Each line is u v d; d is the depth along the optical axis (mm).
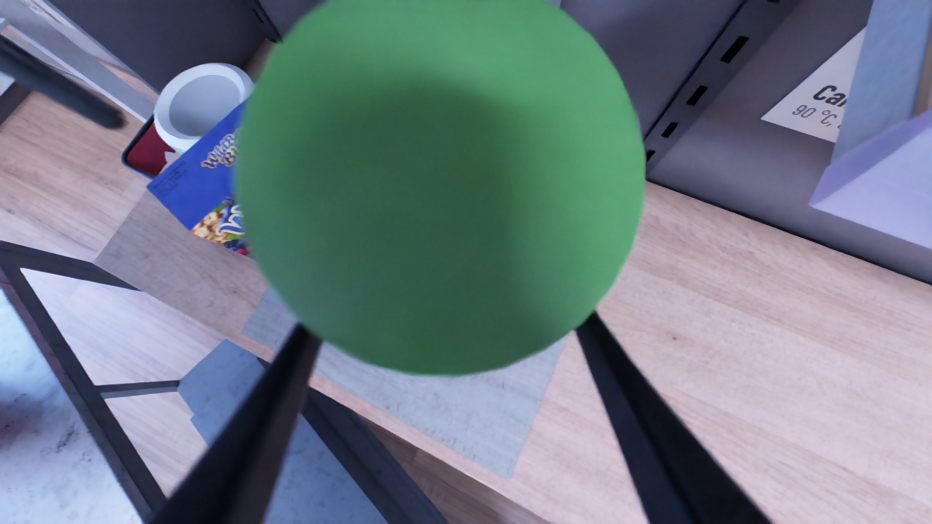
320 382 417
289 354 78
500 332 73
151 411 1305
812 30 250
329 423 1048
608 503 366
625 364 77
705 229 437
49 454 417
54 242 1523
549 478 375
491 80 74
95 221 1538
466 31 74
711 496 55
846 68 260
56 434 422
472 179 73
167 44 448
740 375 391
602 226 74
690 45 295
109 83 1017
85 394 456
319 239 72
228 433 62
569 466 377
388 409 403
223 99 423
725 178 408
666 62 317
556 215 74
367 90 73
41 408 432
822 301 406
